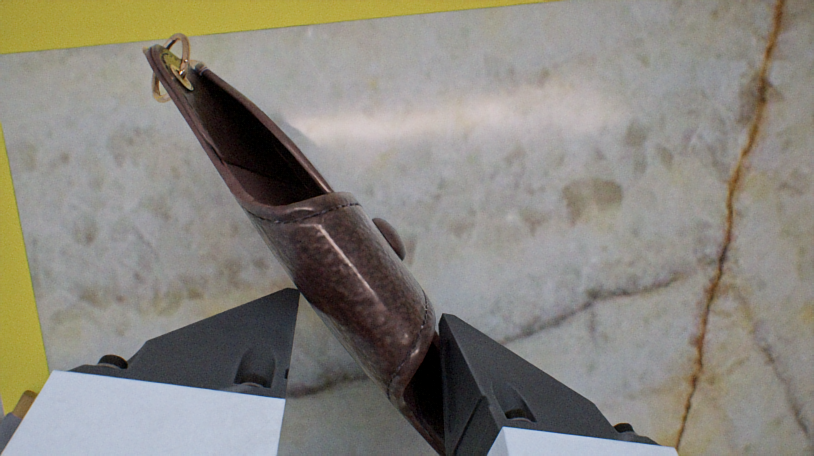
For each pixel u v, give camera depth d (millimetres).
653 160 254
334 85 241
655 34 249
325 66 240
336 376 252
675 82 252
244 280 245
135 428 97
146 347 119
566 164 251
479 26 243
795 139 258
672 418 266
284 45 238
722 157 257
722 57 253
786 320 266
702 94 253
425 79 244
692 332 263
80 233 238
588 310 258
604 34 248
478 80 245
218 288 245
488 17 243
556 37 246
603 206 254
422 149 246
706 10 250
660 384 264
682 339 263
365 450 256
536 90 248
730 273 262
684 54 251
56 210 237
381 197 247
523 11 244
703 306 262
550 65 247
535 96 248
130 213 239
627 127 252
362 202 246
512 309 255
